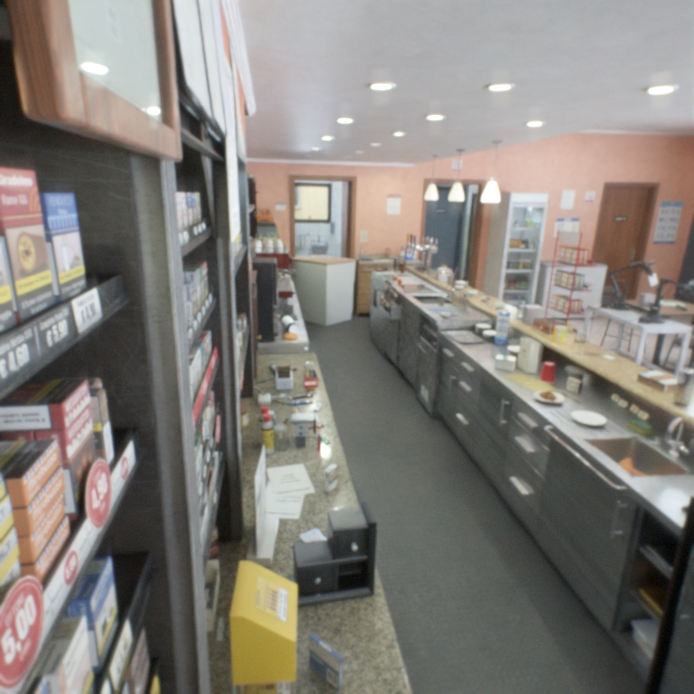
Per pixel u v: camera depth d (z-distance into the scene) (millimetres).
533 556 2728
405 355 5064
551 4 1275
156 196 523
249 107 2700
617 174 8137
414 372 4755
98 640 471
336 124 3480
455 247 11609
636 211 8485
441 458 3704
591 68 1888
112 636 511
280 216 7556
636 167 8149
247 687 928
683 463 2149
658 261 8697
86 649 440
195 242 1006
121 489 506
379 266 7674
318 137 4310
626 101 2517
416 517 3021
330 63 1868
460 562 2665
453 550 2752
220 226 1302
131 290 535
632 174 8174
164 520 627
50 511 374
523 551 2763
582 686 2028
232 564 1471
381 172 7585
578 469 2332
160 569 641
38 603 333
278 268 4385
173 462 613
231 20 1346
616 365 2881
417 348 4651
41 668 390
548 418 2542
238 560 1487
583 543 2313
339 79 2121
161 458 609
